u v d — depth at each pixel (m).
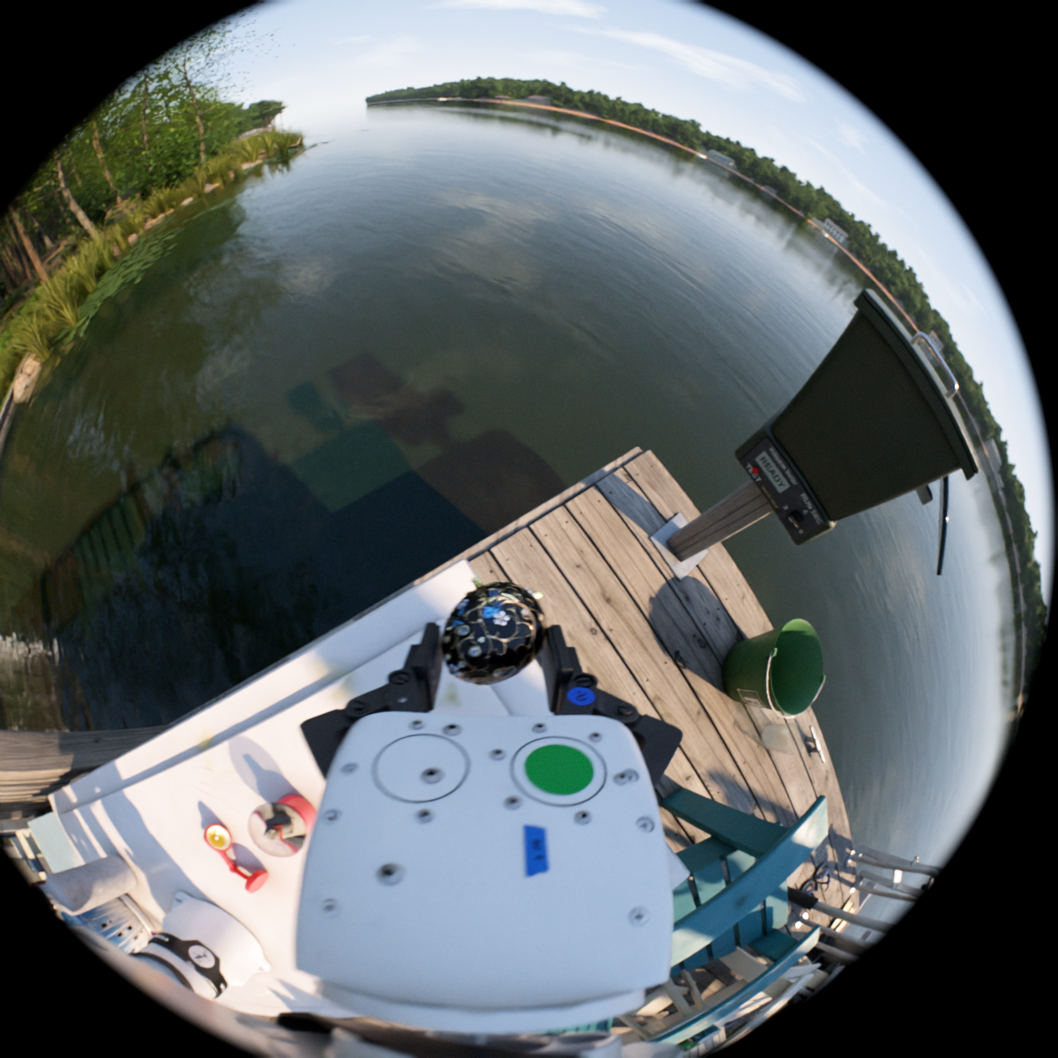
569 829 0.065
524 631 0.163
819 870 0.537
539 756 0.090
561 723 0.106
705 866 0.442
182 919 0.133
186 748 0.308
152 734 0.567
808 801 0.733
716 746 0.858
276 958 0.171
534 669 0.394
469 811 0.071
